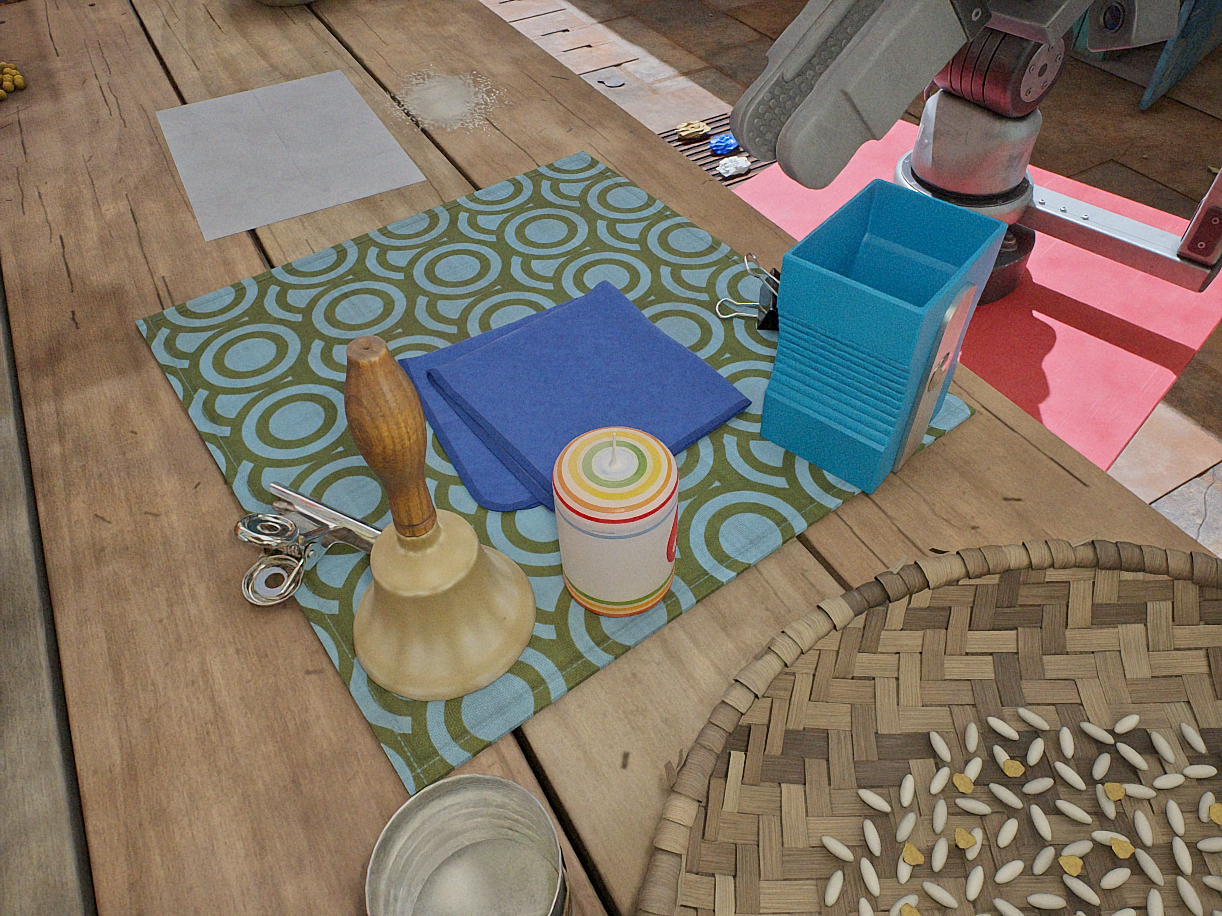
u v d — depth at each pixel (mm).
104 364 518
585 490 335
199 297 557
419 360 502
